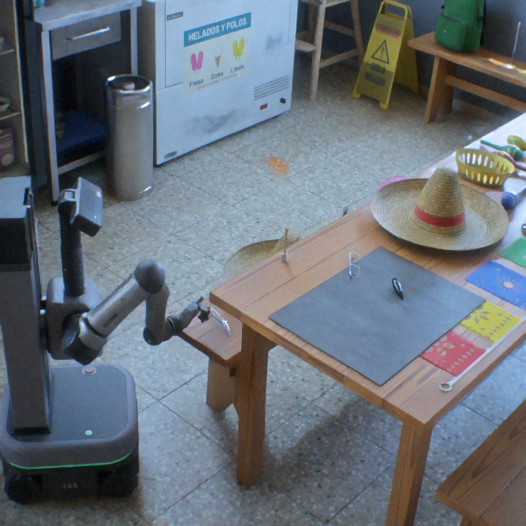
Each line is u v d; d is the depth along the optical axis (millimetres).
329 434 3211
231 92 4971
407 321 2511
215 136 5011
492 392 3448
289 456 3110
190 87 4709
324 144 5169
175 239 4231
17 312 2542
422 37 5439
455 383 2305
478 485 2415
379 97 5642
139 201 4507
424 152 5163
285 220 4434
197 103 4798
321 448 3150
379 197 3057
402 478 2436
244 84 5028
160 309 2638
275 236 4304
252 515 2879
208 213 4447
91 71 4848
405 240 2821
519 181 3269
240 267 3220
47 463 2755
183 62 4599
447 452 3165
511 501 2371
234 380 3127
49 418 2810
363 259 2763
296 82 5924
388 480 3039
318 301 2566
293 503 2931
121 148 4358
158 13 4339
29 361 2636
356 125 5414
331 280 2658
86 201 2522
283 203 4573
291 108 5566
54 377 2983
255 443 2890
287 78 5296
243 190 4661
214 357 2835
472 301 2610
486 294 2649
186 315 2814
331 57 5722
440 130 5430
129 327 3657
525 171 3307
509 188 3218
